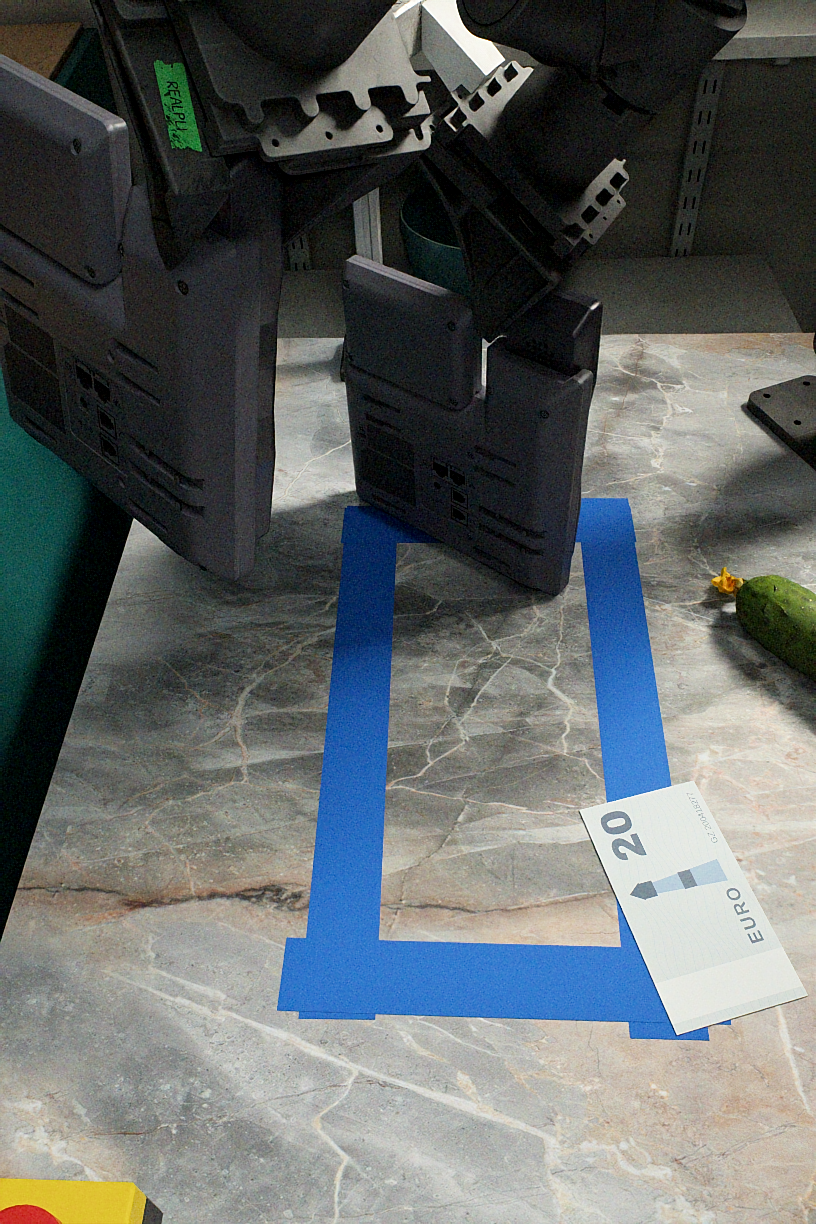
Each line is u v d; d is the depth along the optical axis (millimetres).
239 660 662
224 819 582
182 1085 483
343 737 618
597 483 769
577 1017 499
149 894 552
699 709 623
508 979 513
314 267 1221
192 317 393
